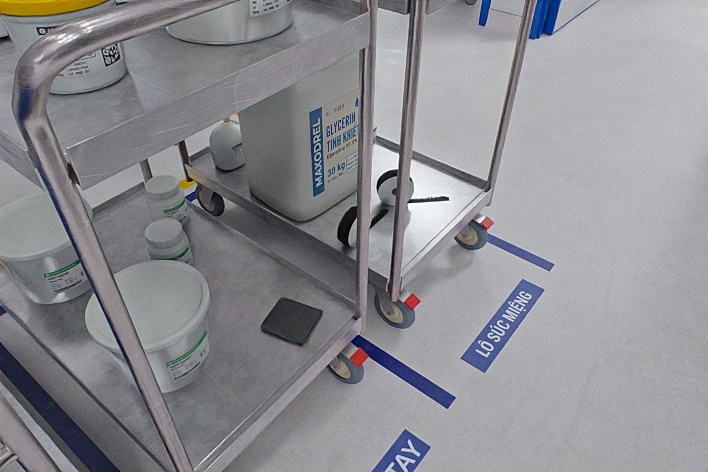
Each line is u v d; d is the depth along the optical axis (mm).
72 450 1183
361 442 1201
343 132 1377
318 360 1098
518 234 1727
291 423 1234
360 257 1068
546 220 1779
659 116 2300
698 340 1416
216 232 1417
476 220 1575
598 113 2316
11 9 527
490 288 1551
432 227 1437
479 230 1588
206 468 928
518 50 1275
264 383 1077
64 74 582
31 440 605
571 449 1191
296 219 1443
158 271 1077
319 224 1443
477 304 1505
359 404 1271
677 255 1657
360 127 877
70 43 383
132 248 1369
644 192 1897
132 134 530
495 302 1511
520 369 1346
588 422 1240
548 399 1283
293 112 1232
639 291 1545
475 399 1282
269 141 1331
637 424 1237
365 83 823
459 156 2062
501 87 2494
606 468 1160
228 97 608
